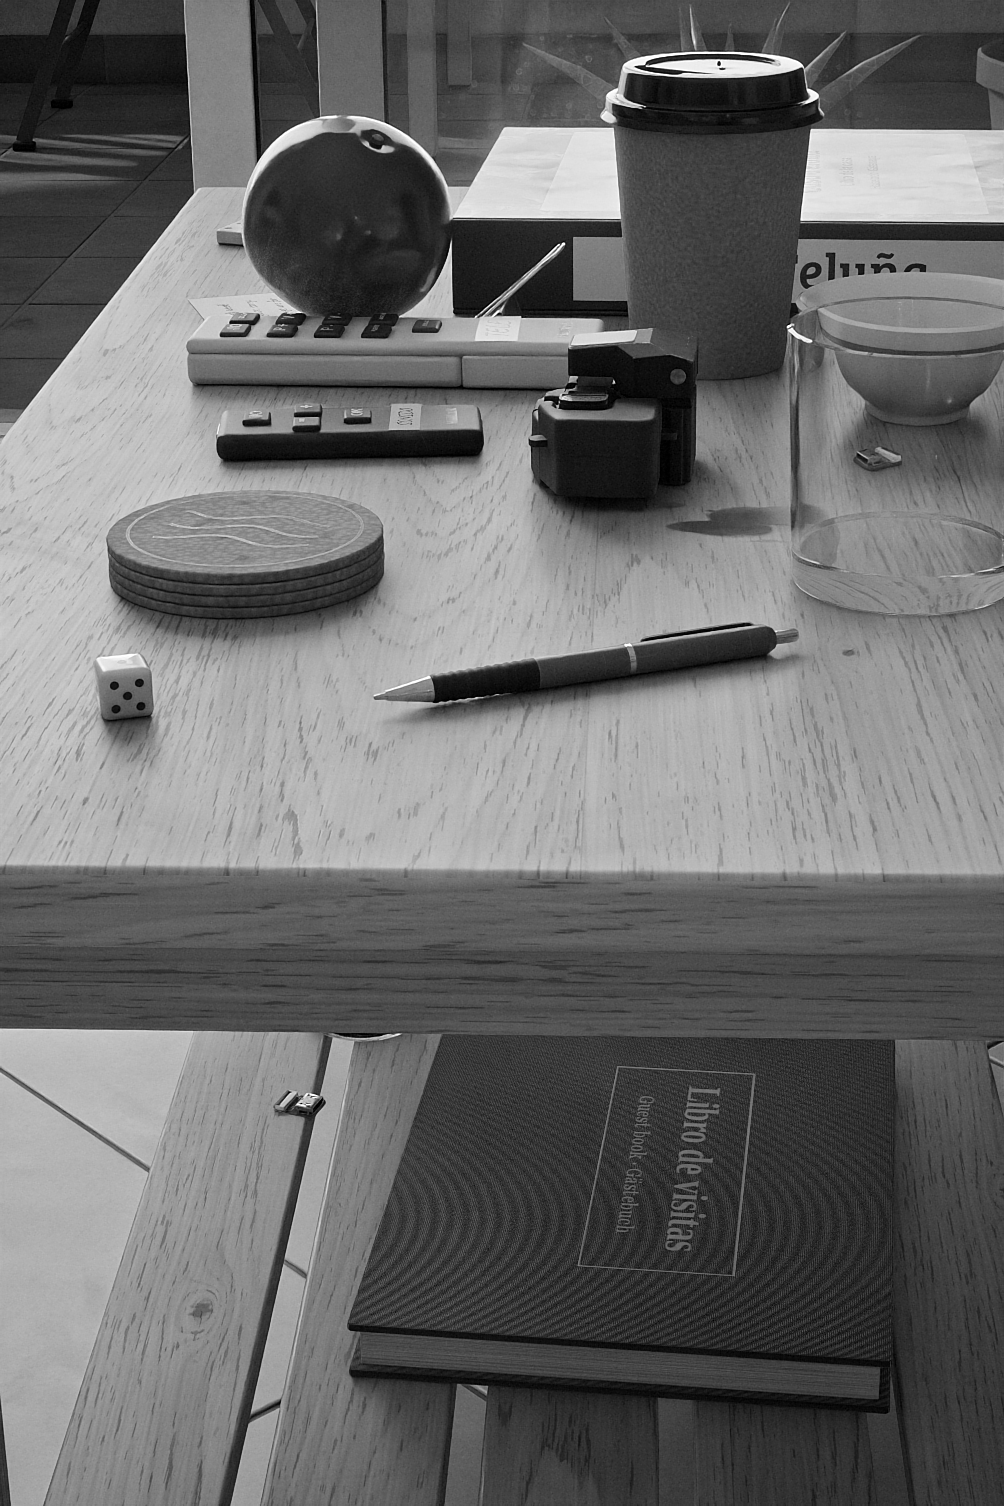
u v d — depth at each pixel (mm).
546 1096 1112
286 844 740
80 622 906
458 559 963
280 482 1051
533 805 763
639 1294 980
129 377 1201
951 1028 777
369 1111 1146
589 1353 960
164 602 913
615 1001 779
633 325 1199
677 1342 952
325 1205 1078
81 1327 1265
